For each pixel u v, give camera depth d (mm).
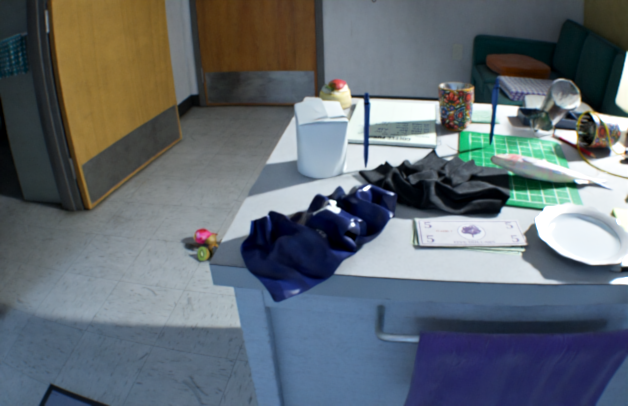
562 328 648
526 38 3031
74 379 1343
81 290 1753
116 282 1805
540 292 569
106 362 1428
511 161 779
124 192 2472
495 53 2982
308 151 793
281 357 761
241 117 3401
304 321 709
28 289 1736
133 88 2501
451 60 3212
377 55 3280
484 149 907
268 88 3511
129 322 1606
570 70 2553
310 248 613
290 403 827
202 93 3605
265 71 3447
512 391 608
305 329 718
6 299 1662
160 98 2766
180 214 2257
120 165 2495
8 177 2733
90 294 1734
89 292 1745
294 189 794
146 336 1549
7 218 2257
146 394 1324
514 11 2951
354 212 665
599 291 555
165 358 1463
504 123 1039
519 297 577
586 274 568
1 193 2530
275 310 707
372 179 802
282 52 3356
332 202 665
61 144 2120
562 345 553
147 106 2655
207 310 1672
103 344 1501
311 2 3142
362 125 1011
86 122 2178
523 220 690
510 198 740
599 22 2575
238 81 3516
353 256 630
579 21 2878
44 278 1810
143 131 2655
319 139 782
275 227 663
